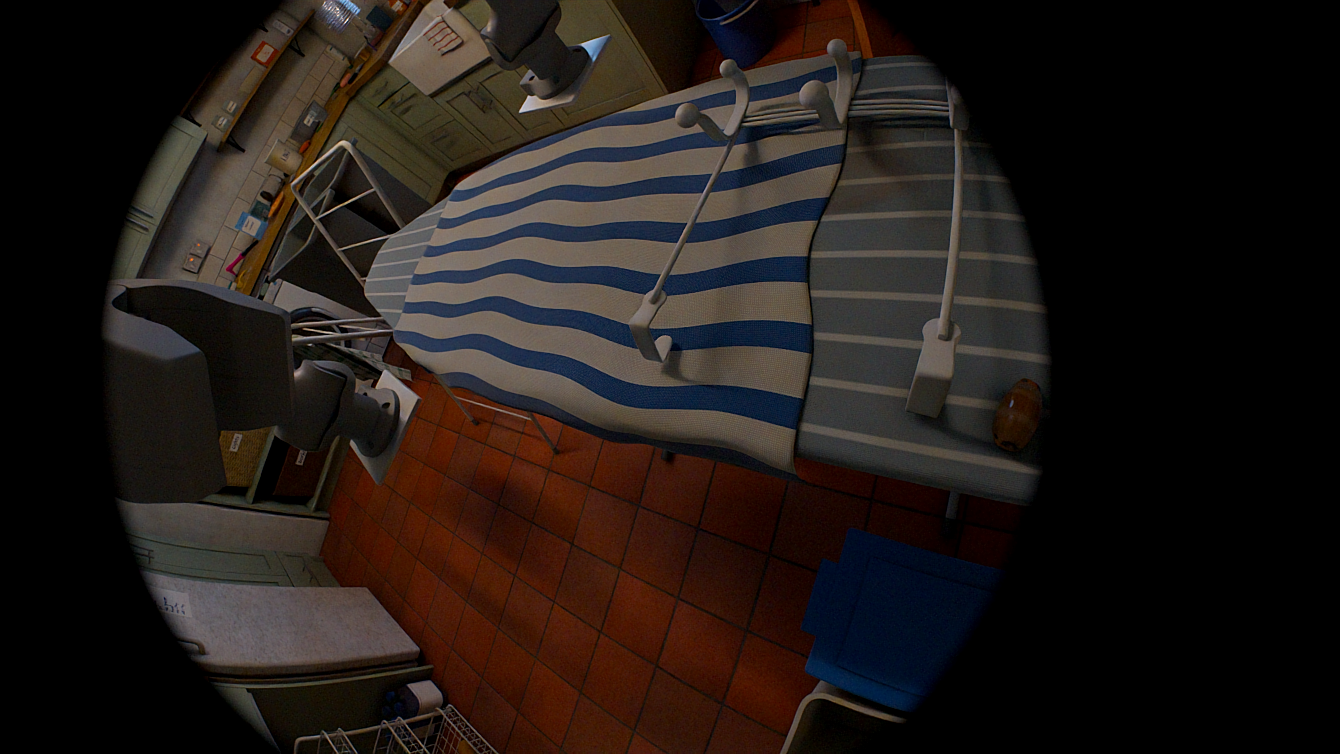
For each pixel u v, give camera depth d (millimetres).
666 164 437
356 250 1578
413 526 1930
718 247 365
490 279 571
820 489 995
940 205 261
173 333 140
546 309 479
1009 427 188
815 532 970
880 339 264
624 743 1057
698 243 380
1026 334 207
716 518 1128
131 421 128
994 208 235
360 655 1398
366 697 1352
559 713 1201
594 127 539
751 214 355
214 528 1977
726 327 336
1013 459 197
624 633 1173
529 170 605
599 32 1470
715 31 1470
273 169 2447
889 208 284
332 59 2564
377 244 1655
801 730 590
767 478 1081
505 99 1974
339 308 2412
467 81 1905
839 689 557
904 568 504
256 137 2337
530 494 1558
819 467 1012
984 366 221
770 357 306
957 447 219
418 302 683
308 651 1297
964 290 239
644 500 1274
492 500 1671
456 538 1725
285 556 2157
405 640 1607
